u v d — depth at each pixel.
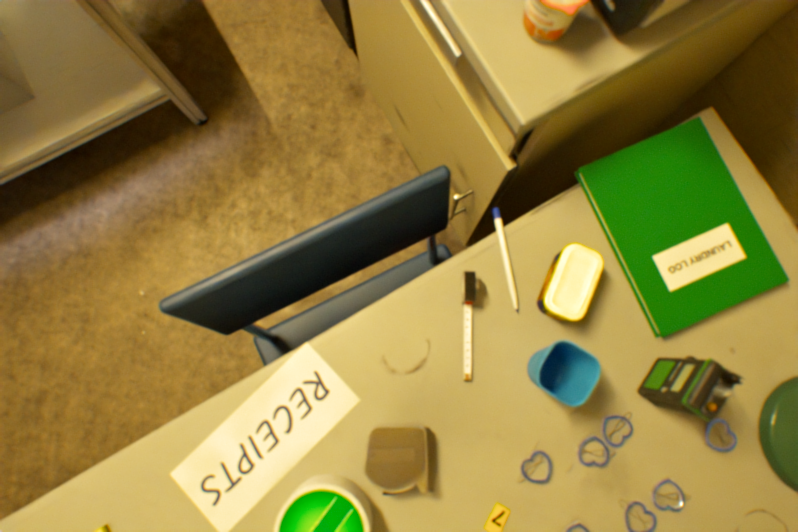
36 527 0.626
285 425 0.644
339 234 0.631
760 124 0.998
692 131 0.690
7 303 1.417
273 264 0.620
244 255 1.440
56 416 1.370
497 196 0.931
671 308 0.652
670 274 0.659
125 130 1.498
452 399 0.651
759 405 0.651
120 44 1.088
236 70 1.529
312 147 1.492
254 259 0.609
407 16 0.826
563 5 0.498
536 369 0.573
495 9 0.573
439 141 1.048
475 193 1.005
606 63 0.563
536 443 0.643
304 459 0.639
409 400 0.651
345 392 0.651
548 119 0.616
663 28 0.570
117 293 1.422
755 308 0.671
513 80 0.559
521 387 0.654
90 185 1.471
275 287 0.691
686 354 0.661
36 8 1.303
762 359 0.660
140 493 0.632
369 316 0.668
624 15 0.526
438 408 0.649
